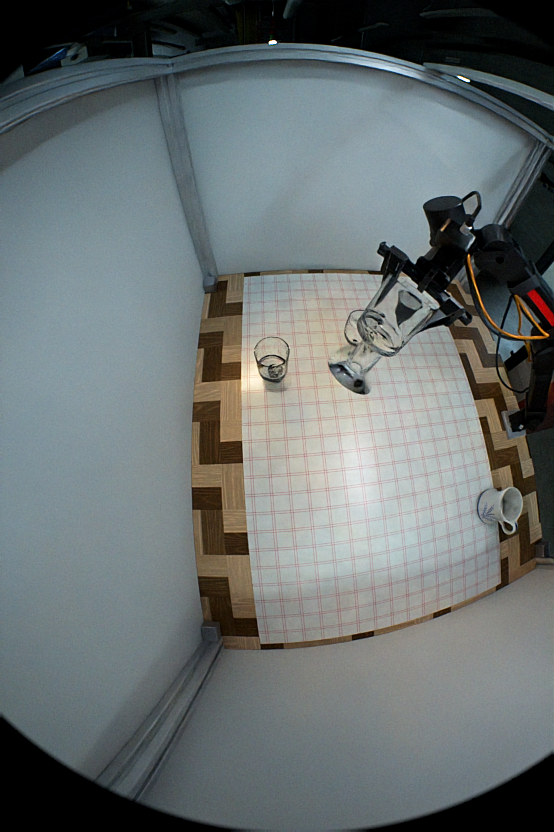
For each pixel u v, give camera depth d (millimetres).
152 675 198
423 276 328
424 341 746
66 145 113
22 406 143
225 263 771
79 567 173
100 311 264
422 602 479
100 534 226
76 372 223
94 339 256
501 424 658
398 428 643
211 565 506
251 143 417
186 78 223
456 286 860
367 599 487
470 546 529
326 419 645
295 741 144
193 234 607
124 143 214
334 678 304
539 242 1795
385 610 475
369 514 564
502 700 115
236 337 723
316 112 351
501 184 458
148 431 396
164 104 254
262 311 759
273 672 336
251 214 615
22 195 93
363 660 353
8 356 126
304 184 541
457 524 553
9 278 113
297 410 650
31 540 124
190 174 439
